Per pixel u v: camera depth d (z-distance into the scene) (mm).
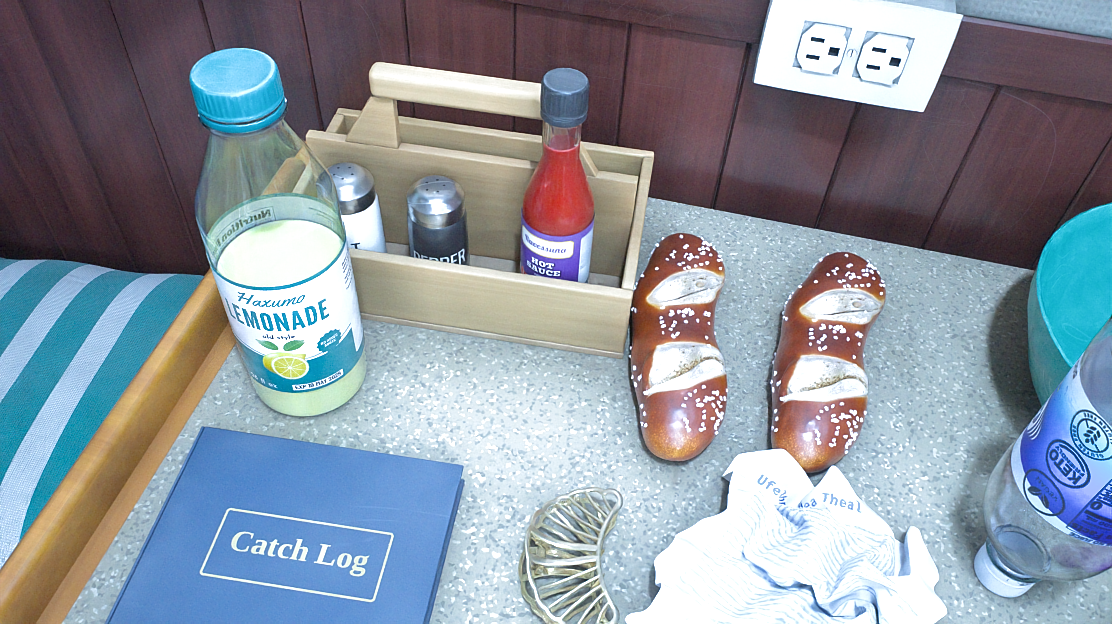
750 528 530
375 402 588
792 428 552
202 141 835
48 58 803
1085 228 601
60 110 848
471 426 580
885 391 614
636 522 540
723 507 550
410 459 540
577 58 681
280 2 705
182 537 501
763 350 633
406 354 615
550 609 491
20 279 834
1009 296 679
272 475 529
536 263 591
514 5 664
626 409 594
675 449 548
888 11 568
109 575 503
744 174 723
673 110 695
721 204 750
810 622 501
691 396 555
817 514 513
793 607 497
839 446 551
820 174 706
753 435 585
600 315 591
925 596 496
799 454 548
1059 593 524
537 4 649
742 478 526
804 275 683
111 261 1002
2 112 868
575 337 612
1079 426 403
